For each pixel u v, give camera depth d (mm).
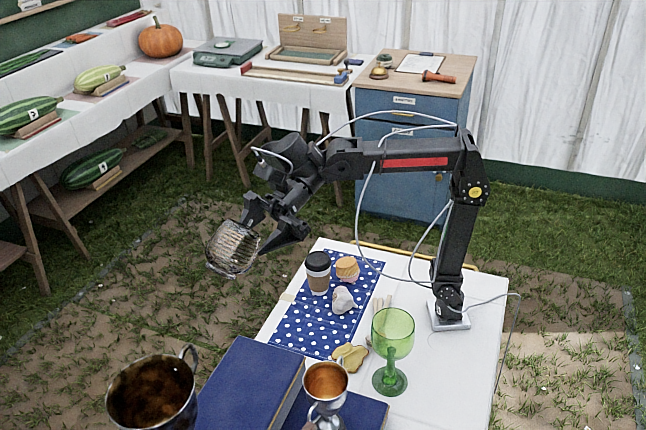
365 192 2634
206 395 901
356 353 1099
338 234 2647
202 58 2695
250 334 2117
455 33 2590
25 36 2422
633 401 1786
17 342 2129
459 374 1054
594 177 2731
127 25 2769
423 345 1120
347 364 1078
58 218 2332
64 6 2592
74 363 2028
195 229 2736
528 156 2809
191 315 2219
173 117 3391
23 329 2193
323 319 1194
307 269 1207
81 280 2439
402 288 1268
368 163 922
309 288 1281
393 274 1312
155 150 2935
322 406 798
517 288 2269
